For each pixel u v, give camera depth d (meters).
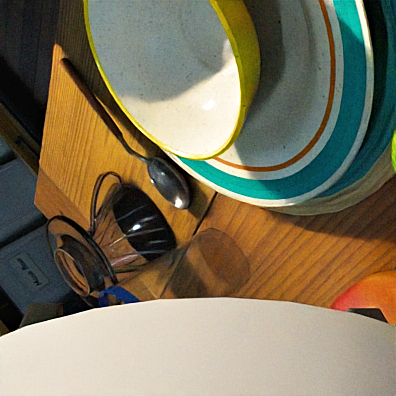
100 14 0.472
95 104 0.632
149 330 0.054
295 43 0.426
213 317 0.056
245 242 0.592
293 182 0.469
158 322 0.056
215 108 0.474
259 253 0.585
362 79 0.384
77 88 0.666
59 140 0.749
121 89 0.494
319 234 0.517
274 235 0.557
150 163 0.621
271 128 0.476
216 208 0.598
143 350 0.051
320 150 0.437
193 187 0.607
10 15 2.311
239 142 0.500
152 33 0.488
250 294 0.627
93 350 0.052
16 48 2.397
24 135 2.341
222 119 0.463
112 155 0.682
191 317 0.056
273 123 0.474
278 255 0.567
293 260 0.556
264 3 0.428
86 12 0.469
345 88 0.397
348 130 0.410
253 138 0.490
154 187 0.655
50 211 0.865
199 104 0.485
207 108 0.480
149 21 0.483
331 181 0.441
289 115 0.458
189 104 0.489
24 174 2.379
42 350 0.054
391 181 0.441
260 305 0.060
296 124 0.448
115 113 0.639
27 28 2.273
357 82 0.388
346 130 0.411
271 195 0.492
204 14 0.463
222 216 0.597
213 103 0.477
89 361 0.050
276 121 0.471
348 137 0.413
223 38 0.461
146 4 0.475
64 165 0.771
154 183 0.630
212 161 0.526
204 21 0.466
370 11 0.382
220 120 0.465
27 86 2.480
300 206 0.507
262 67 0.457
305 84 0.435
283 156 0.466
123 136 0.649
